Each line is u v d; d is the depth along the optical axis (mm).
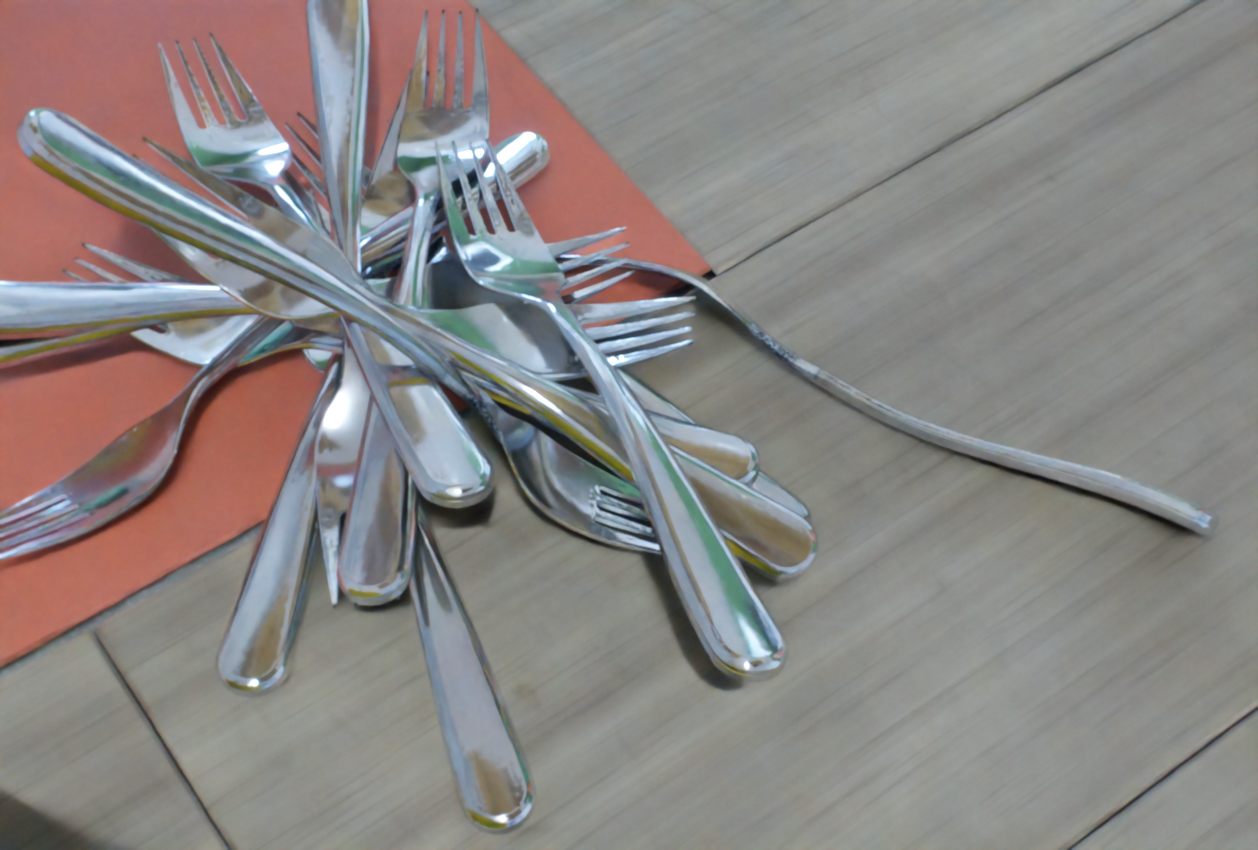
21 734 451
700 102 572
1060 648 474
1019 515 495
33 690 457
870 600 479
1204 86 583
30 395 504
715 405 511
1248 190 561
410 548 451
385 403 447
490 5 591
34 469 491
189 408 486
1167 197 558
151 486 476
